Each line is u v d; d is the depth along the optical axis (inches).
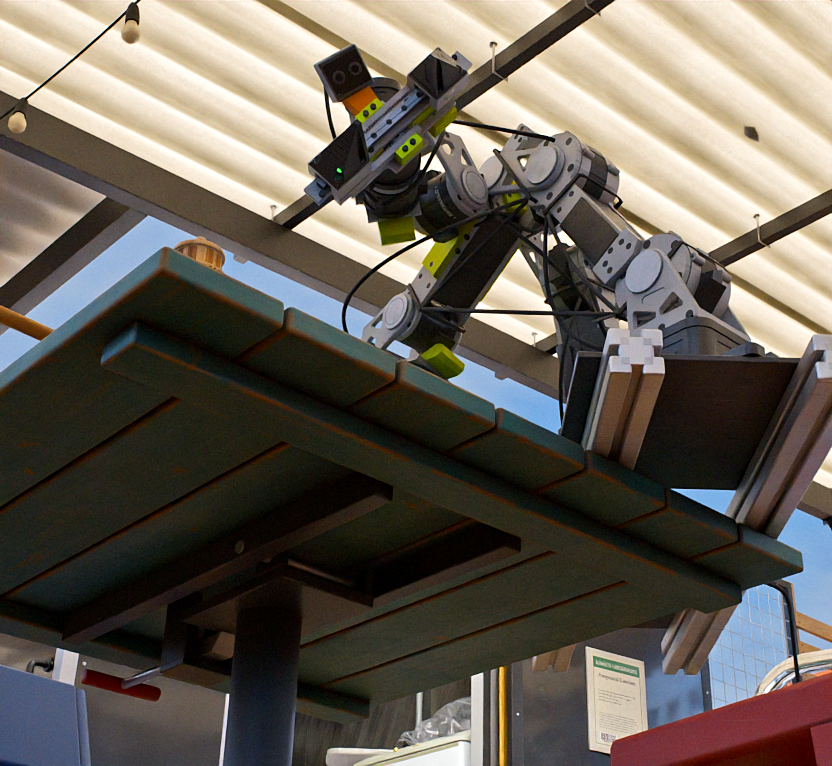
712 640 58.86
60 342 37.25
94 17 140.41
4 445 42.38
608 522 46.36
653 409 44.50
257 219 165.92
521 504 43.79
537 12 142.01
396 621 55.16
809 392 40.41
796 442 42.93
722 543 47.68
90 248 163.14
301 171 163.09
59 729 70.80
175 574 49.62
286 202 168.45
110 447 42.34
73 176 150.74
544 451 41.97
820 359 40.34
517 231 56.63
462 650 58.04
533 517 44.27
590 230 51.39
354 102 51.72
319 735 226.75
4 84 150.57
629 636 175.21
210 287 34.84
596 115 156.47
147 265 34.63
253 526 46.74
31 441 42.10
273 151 159.69
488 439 41.32
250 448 42.18
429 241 177.93
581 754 162.93
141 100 153.57
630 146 160.86
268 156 160.89
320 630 56.27
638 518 46.23
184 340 36.76
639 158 162.35
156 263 34.25
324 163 48.79
